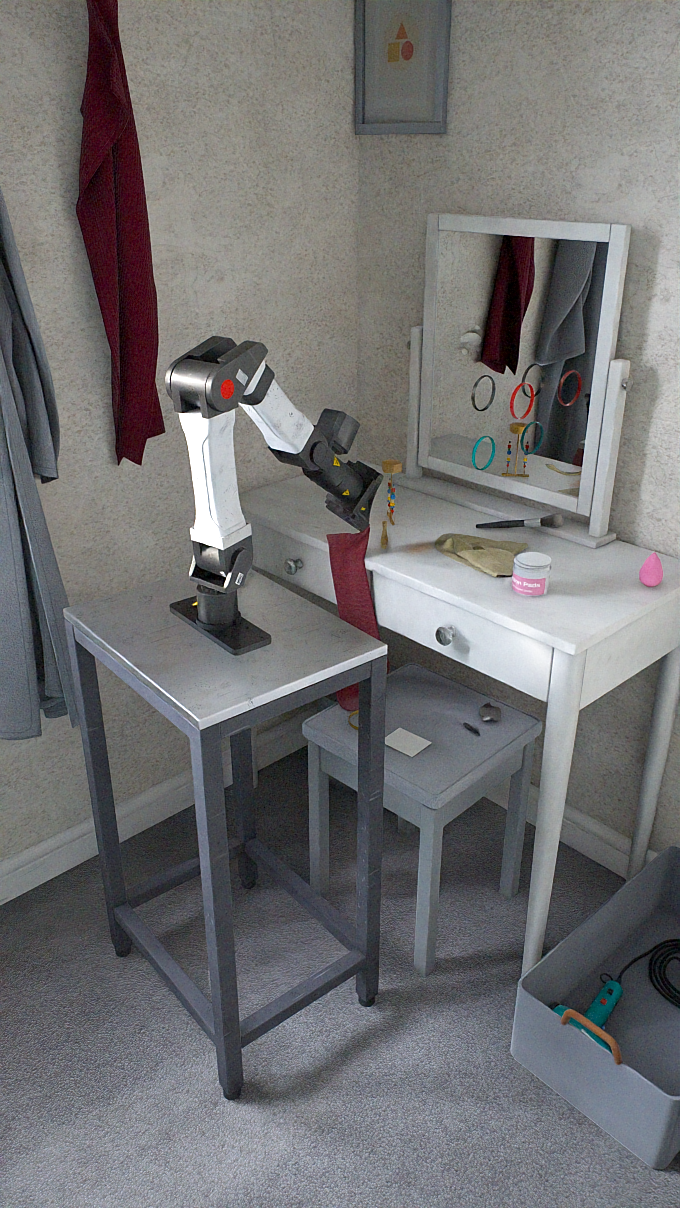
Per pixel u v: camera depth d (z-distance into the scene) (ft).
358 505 5.255
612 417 5.406
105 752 5.327
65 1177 4.705
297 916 6.312
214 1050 5.370
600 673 4.920
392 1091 5.136
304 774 7.754
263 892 6.517
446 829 7.123
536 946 5.565
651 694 6.066
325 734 5.740
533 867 5.356
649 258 5.191
